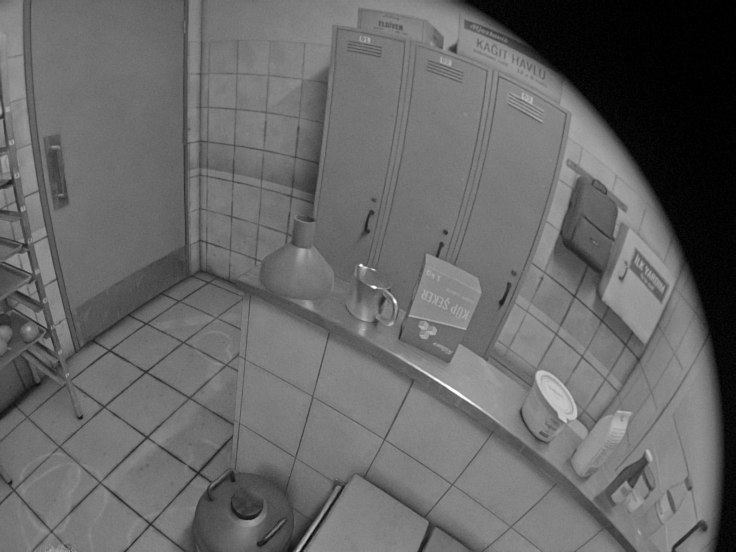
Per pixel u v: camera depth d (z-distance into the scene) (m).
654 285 0.570
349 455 0.983
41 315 1.779
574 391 1.354
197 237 2.420
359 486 0.941
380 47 0.659
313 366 0.871
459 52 0.502
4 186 0.884
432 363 0.687
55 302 1.809
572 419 0.506
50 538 1.502
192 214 2.238
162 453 1.751
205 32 1.161
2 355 1.339
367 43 0.670
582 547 0.579
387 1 0.561
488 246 1.024
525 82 0.419
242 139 1.698
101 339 2.201
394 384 0.752
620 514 0.481
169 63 1.246
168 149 1.720
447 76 0.607
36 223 1.427
